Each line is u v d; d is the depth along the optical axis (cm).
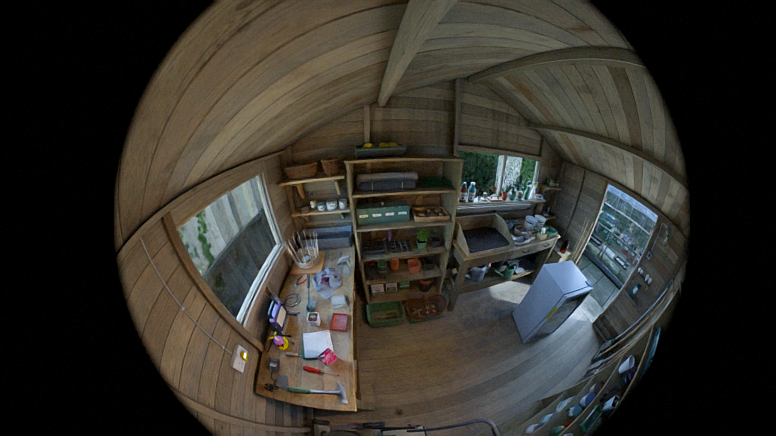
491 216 180.5
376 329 167.3
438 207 171.3
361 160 114.0
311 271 127.7
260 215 185.6
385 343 152.3
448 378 114.8
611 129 51.7
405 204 149.2
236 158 59.4
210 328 34.1
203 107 13.5
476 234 172.7
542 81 73.2
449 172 150.2
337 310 100.0
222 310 44.4
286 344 69.0
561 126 111.7
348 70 43.4
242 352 45.3
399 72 51.1
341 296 107.5
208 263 88.7
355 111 130.2
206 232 91.7
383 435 53.2
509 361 118.1
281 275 118.9
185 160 20.6
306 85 39.5
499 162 224.6
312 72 33.1
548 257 185.3
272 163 114.4
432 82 119.2
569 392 38.9
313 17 12.1
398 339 157.0
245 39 7.9
